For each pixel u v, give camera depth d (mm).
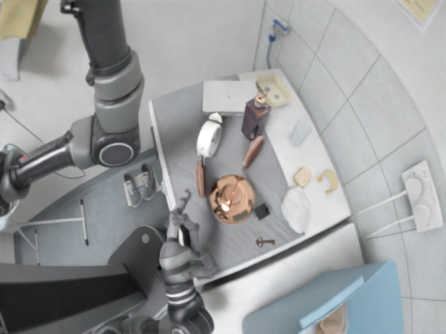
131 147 310
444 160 178
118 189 1414
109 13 106
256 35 726
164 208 1393
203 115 577
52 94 535
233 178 454
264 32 669
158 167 1447
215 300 486
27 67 320
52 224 1353
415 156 266
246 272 565
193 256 353
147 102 935
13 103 386
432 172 223
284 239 514
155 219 1378
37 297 329
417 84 181
